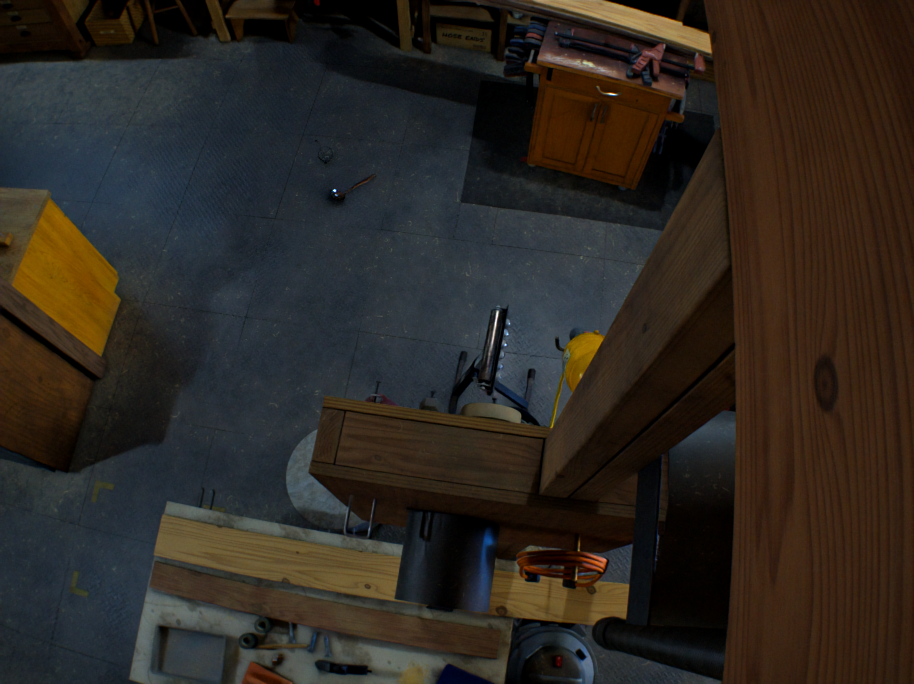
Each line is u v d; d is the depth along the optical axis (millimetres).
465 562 1123
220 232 3465
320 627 1905
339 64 3943
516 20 3703
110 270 3163
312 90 3858
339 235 3452
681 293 371
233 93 3862
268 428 3049
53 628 2656
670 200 3549
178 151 3689
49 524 2848
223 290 3329
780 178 243
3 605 2683
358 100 3821
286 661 1879
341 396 3111
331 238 3445
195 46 4045
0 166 3695
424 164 3630
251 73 3927
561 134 3253
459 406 3094
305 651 1892
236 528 2037
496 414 1071
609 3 2853
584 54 2810
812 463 192
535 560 1239
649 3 3796
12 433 2491
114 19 3867
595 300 3307
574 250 3418
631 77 2742
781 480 212
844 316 184
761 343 248
